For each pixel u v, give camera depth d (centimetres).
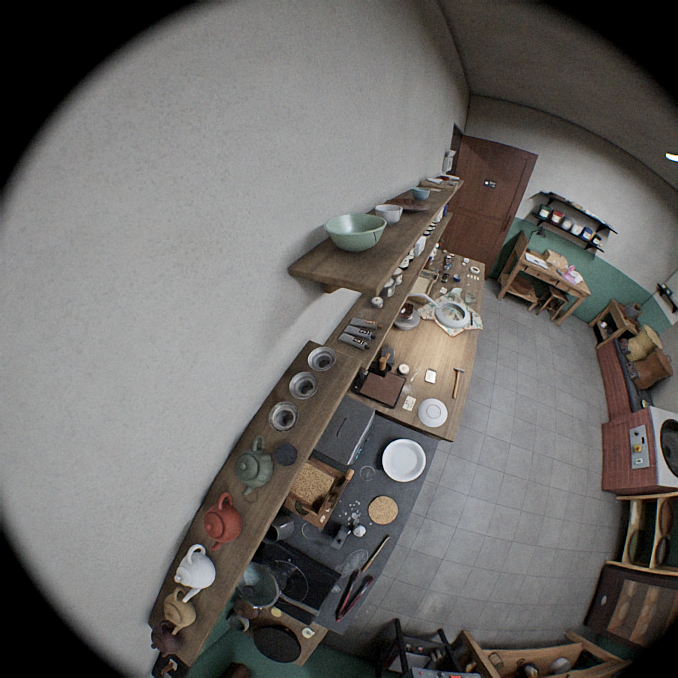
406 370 99.7
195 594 17.2
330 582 47.2
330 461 79.5
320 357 48.4
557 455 141.6
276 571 44.7
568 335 225.2
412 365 104.7
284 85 11.8
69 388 7.6
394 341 113.4
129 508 14.0
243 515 29.8
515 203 172.7
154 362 17.8
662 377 96.3
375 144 37.5
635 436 96.7
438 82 40.4
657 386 110.7
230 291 26.0
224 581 20.9
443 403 92.9
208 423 29.5
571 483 123.7
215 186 15.7
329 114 21.3
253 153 16.9
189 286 19.4
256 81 9.0
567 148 90.4
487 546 107.8
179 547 23.1
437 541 115.5
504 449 152.1
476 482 139.1
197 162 11.9
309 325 51.5
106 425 12.1
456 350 109.5
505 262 256.4
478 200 194.7
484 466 145.9
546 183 137.9
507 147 123.0
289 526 58.8
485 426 165.3
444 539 115.8
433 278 145.6
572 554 84.2
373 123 31.6
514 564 94.1
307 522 64.9
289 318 42.7
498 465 144.9
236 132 12.9
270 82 10.2
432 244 100.4
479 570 97.0
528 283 243.7
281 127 17.1
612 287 172.9
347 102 21.8
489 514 122.9
